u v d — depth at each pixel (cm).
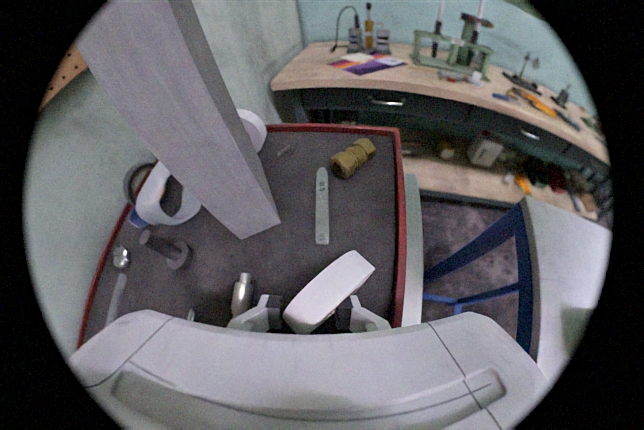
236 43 45.6
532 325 11.0
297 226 20.3
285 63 81.5
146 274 18.9
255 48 55.6
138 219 18.7
